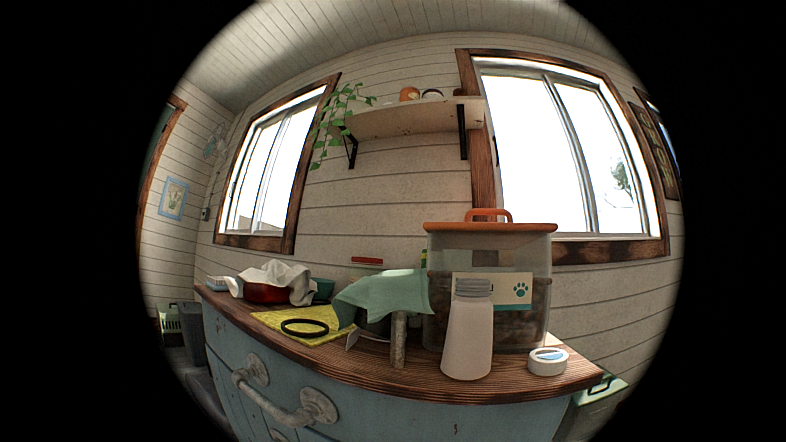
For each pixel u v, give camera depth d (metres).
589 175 0.581
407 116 0.630
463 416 0.147
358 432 0.165
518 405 0.135
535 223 0.238
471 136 0.659
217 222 1.030
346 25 0.810
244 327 0.222
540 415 0.122
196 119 0.948
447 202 0.654
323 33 0.844
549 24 0.565
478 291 0.185
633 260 0.423
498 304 0.236
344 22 0.781
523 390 0.128
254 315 0.264
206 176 1.254
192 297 1.056
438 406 0.156
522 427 0.124
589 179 0.579
